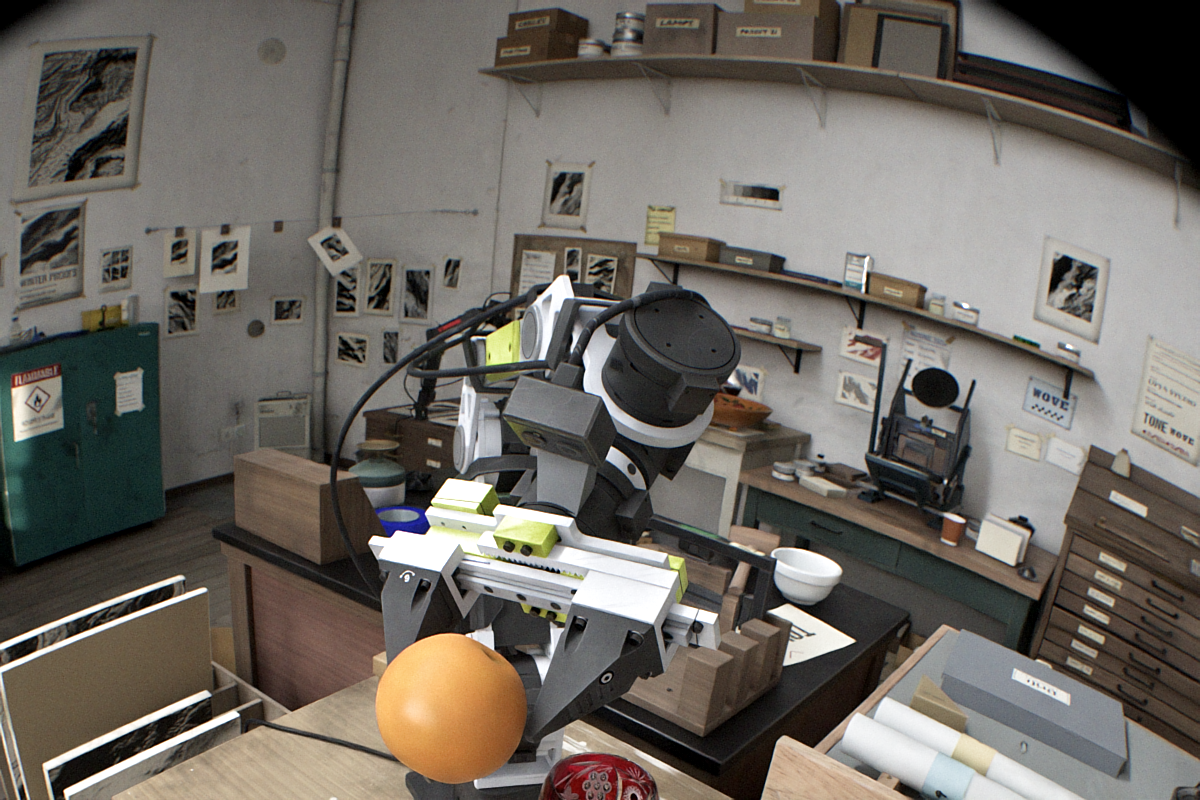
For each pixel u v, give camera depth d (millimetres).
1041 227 2066
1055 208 1978
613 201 3200
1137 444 2236
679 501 3765
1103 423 2301
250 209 3907
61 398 3298
